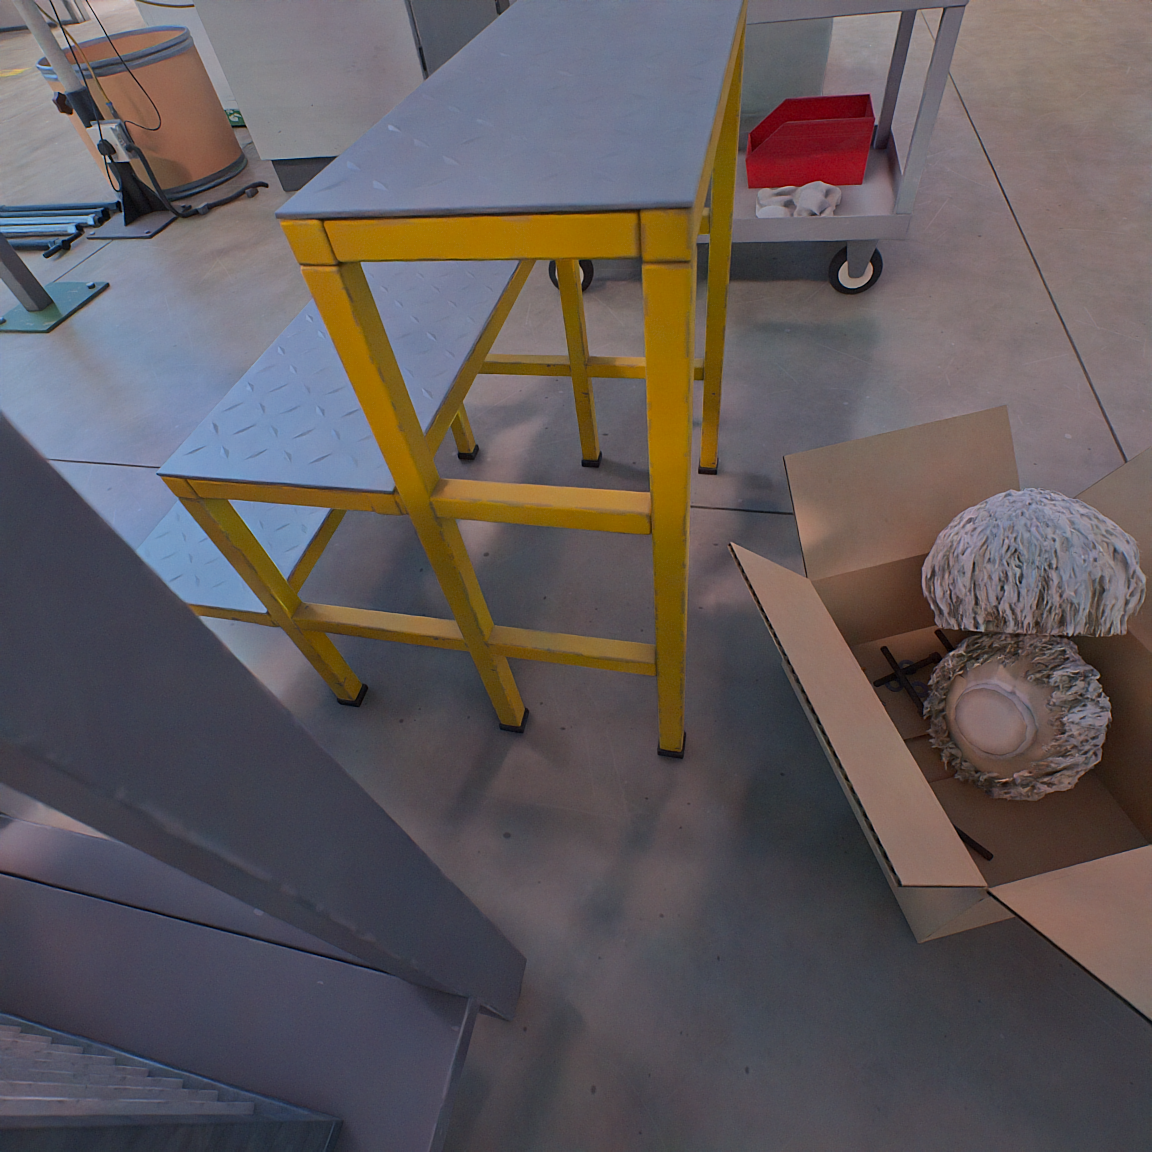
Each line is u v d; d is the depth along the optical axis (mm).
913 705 741
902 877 409
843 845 665
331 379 599
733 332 1287
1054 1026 555
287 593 678
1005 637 627
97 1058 427
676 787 722
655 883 662
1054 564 547
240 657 907
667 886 659
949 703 664
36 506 140
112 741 163
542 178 323
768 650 820
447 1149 548
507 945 533
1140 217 1392
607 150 339
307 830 247
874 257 1255
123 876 552
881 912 623
